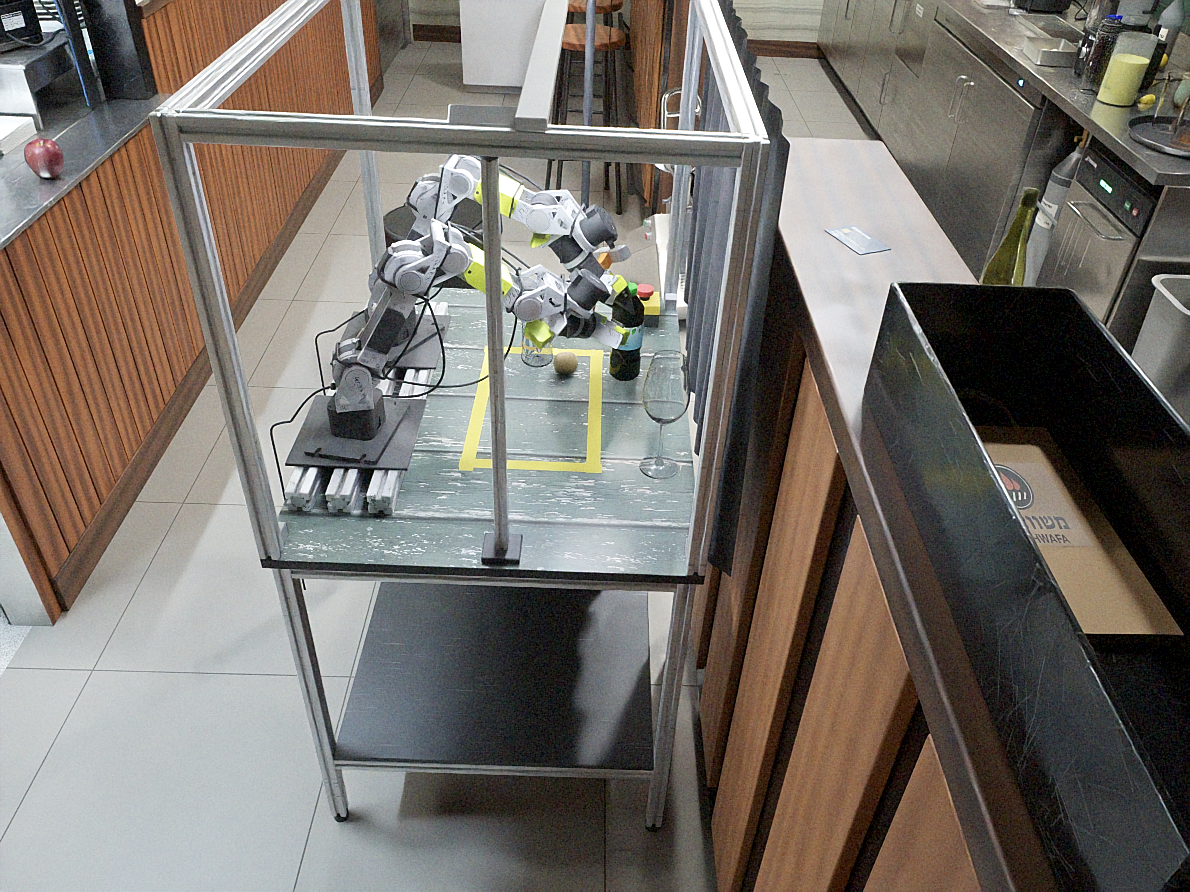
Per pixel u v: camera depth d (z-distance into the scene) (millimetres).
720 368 1235
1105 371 883
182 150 1066
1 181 2192
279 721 2112
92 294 2411
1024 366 1008
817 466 1104
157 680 2186
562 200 1727
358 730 1836
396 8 6221
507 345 1990
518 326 2055
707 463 1333
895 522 863
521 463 1674
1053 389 979
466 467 1659
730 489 1383
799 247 1321
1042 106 3319
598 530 1543
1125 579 790
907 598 791
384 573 1496
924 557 827
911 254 1319
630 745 1835
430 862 1866
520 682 1945
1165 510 786
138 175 2637
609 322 1689
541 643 2030
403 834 1911
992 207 3637
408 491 1601
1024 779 639
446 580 1495
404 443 1630
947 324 977
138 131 2628
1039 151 3417
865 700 896
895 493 896
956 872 675
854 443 960
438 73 6033
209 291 1174
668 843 1920
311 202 4289
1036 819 621
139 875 1821
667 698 1671
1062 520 847
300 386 3165
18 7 2419
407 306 1503
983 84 3757
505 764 1797
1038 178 3479
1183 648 745
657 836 1931
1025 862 604
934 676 726
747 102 1169
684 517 1578
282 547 1473
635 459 1698
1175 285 2707
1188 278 2696
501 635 2043
